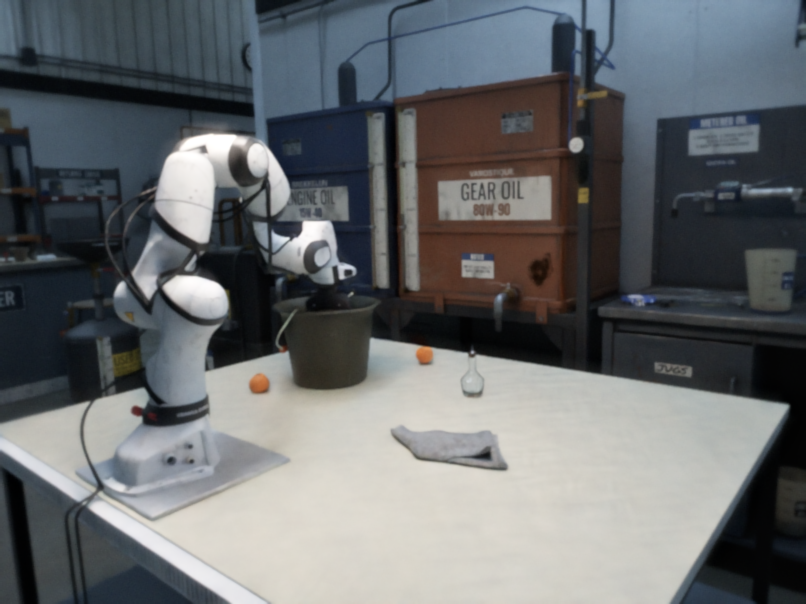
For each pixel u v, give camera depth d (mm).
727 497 1080
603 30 2753
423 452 1269
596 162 2469
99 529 1099
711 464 1215
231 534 1003
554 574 873
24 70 6338
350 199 2878
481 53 3130
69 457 1335
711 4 2484
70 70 6701
